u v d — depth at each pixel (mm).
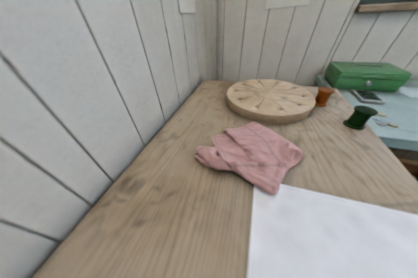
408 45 669
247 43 848
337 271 187
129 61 305
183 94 574
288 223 230
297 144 363
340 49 746
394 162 310
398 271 184
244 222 236
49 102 195
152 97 396
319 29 721
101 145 277
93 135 259
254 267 193
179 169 321
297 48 795
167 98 469
